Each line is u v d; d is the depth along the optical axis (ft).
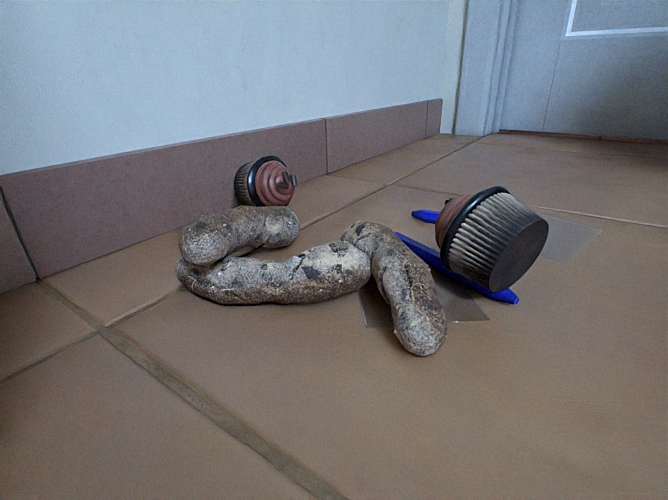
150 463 0.490
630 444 0.496
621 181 1.668
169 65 1.136
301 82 1.636
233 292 0.778
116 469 0.483
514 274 0.774
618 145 2.466
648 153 2.212
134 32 1.031
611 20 2.453
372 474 0.471
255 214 0.947
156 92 1.124
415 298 0.654
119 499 0.447
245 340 0.720
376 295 0.855
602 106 2.640
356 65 1.946
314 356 0.675
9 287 0.906
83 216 1.010
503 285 0.773
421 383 0.609
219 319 0.785
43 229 0.938
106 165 1.027
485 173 1.848
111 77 1.011
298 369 0.646
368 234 0.862
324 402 0.579
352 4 1.797
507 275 0.755
